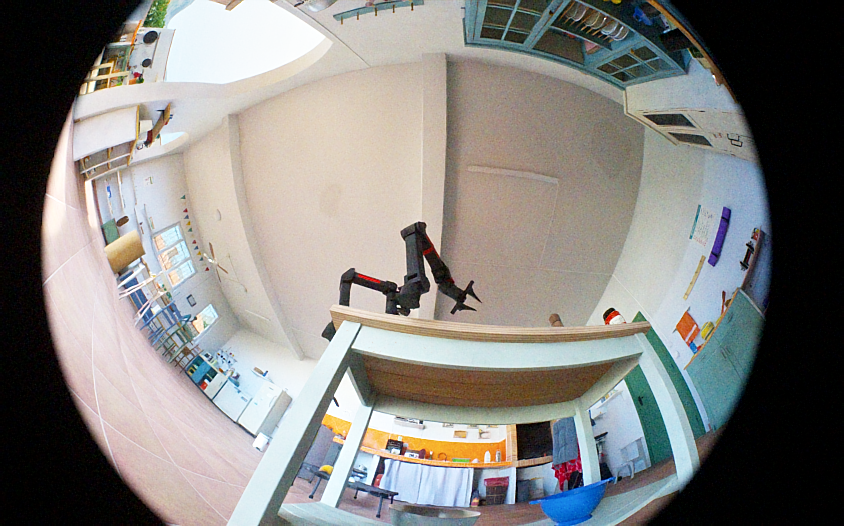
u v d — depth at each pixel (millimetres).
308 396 358
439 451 2908
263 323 4995
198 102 1229
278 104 2187
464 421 681
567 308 2722
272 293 3997
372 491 854
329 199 2752
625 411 1088
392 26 987
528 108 1704
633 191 1653
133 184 1617
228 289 4789
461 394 697
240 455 749
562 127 1680
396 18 873
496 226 2443
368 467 2554
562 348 457
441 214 2292
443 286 883
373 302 3453
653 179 1268
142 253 1639
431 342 536
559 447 1335
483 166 2120
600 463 766
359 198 2658
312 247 3206
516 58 1273
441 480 1913
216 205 3366
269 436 2596
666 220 1121
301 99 2123
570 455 1051
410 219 2649
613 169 1659
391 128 2166
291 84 1889
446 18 846
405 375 690
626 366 406
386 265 3048
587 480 229
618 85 665
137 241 1482
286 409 3521
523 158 1996
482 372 601
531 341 498
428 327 543
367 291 3366
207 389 2826
